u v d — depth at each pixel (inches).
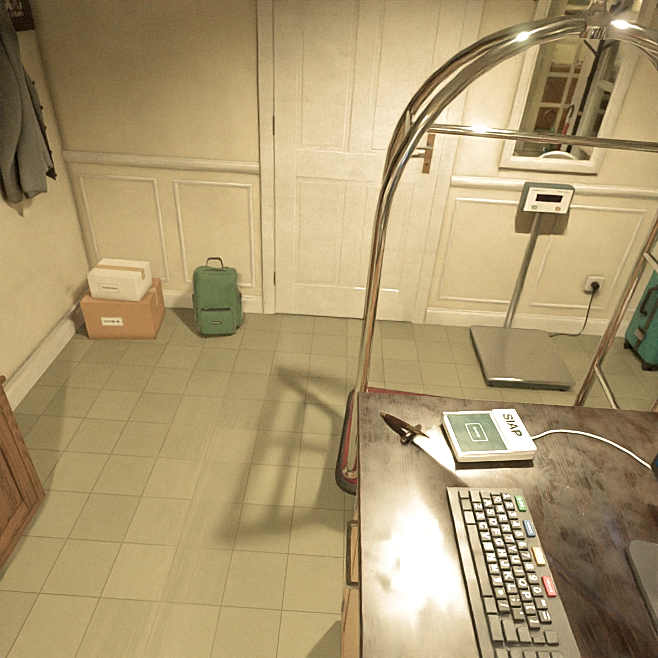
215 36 92.49
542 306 120.85
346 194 107.28
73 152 104.99
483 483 37.84
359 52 92.52
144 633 63.02
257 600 67.06
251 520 76.88
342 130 100.24
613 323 72.96
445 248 113.65
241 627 64.18
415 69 93.74
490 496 36.21
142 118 100.95
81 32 93.04
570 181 104.27
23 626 62.97
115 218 113.00
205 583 68.58
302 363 109.00
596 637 29.14
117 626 63.53
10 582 67.36
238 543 73.66
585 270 115.19
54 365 104.30
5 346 90.49
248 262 117.66
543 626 28.90
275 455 87.60
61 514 76.08
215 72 95.79
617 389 107.16
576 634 29.22
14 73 78.02
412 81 94.87
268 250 115.12
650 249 66.32
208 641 62.63
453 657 27.88
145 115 100.61
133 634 62.86
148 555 71.45
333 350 113.41
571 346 119.47
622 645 28.85
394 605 30.06
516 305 121.00
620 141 52.46
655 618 29.80
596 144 52.80
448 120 98.28
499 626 28.58
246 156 104.23
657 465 35.75
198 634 63.24
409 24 89.84
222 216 111.67
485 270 116.24
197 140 102.86
